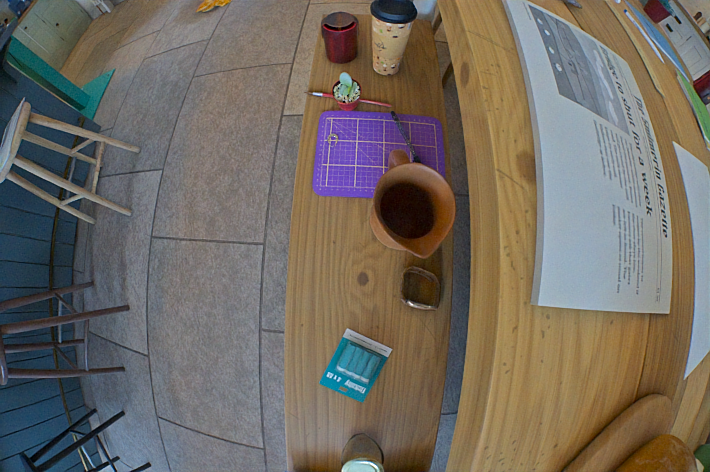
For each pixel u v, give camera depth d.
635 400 0.106
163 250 0.881
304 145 0.450
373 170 0.440
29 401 0.374
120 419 0.768
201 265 0.873
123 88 1.013
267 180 0.912
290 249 0.426
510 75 0.139
